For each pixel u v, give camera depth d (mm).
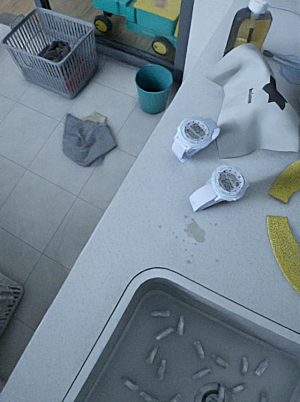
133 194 426
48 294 1244
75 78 1535
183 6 1102
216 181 365
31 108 1545
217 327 571
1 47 1708
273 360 545
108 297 382
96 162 1421
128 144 1458
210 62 499
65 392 344
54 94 1569
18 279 1266
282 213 411
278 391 524
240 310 372
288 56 503
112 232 409
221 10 982
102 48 1594
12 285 1131
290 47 511
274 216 406
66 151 1432
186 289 395
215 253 396
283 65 496
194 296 421
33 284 1258
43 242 1316
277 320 365
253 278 384
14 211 1366
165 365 547
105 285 387
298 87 480
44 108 1542
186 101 473
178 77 1514
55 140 1477
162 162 440
